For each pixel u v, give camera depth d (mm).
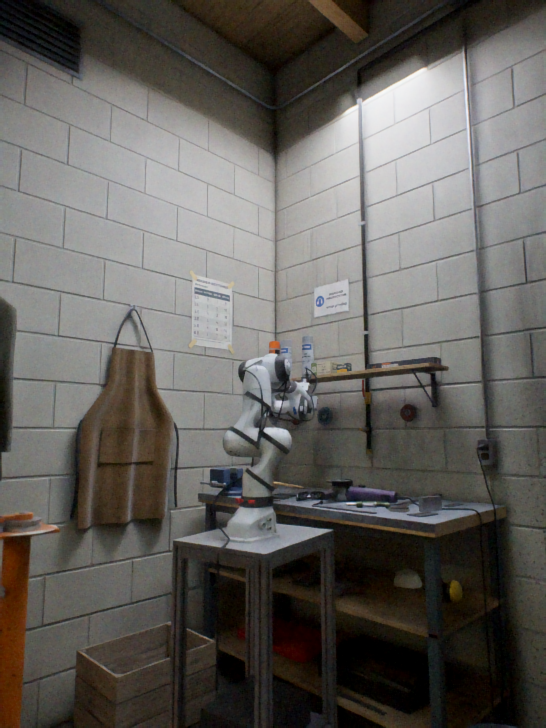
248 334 3030
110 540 2306
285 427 3057
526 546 2047
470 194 2355
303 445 2943
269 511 1827
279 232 3252
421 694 1872
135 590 2367
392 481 2508
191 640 2270
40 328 2177
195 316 2763
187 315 2729
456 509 1961
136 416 2416
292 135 3250
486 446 2131
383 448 2560
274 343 2945
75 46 2395
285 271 3181
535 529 2032
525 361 2115
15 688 1533
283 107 3337
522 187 2191
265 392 1929
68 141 2351
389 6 2791
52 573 2119
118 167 2519
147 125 2665
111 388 2335
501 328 2198
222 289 2917
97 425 2284
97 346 2351
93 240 2388
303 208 3120
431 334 2430
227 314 2926
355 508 2034
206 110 2966
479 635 2145
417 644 2337
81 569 2205
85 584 2207
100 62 2505
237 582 2793
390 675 2097
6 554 1569
